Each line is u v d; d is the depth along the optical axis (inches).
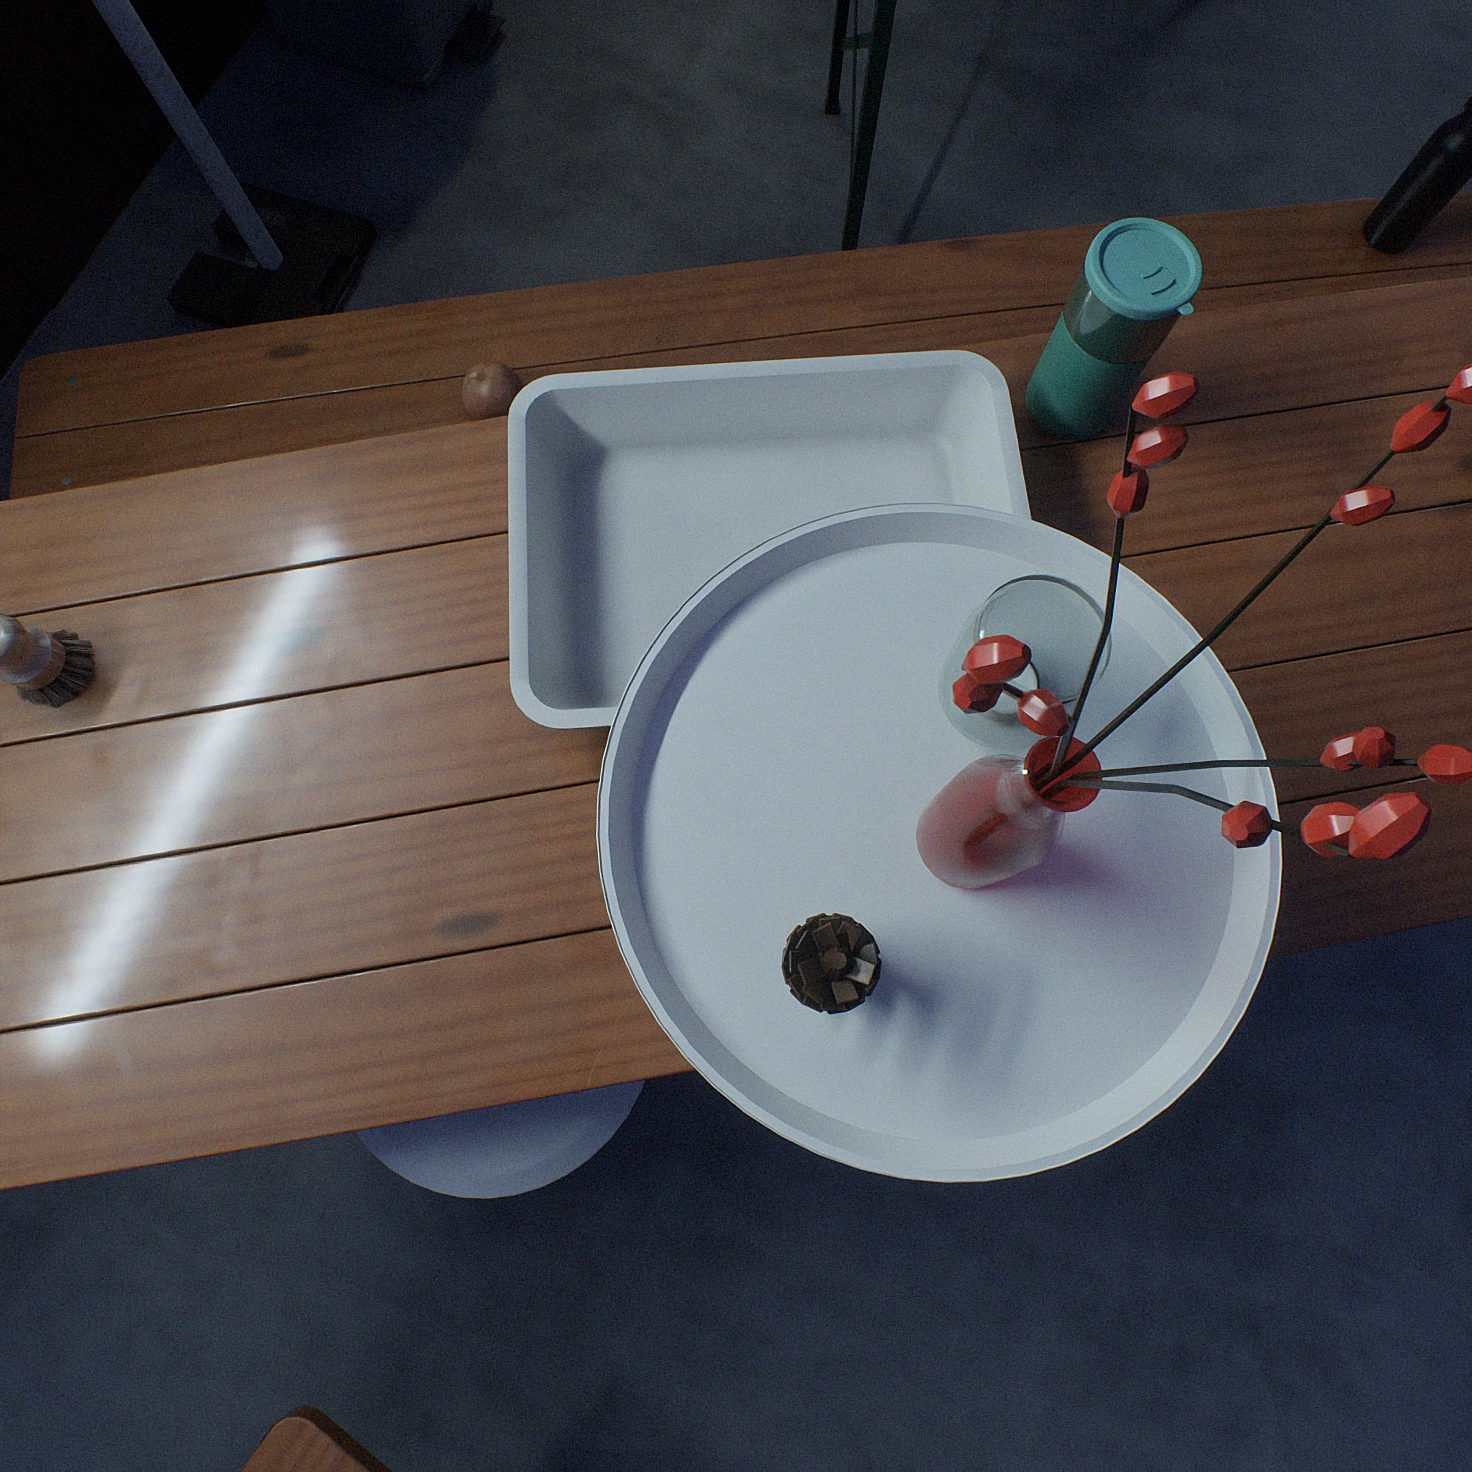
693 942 20.96
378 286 72.70
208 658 32.73
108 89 69.60
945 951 20.90
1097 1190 56.08
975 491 33.02
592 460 34.49
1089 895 21.21
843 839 21.55
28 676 30.73
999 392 32.05
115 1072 29.19
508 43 79.16
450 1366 53.66
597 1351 53.88
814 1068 20.27
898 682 22.51
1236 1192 56.00
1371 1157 56.46
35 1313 54.24
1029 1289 54.69
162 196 75.12
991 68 78.40
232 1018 29.62
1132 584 22.41
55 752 31.86
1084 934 20.99
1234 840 8.28
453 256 73.40
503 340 49.81
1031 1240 55.38
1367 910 30.46
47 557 33.75
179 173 75.72
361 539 33.89
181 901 30.57
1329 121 77.11
